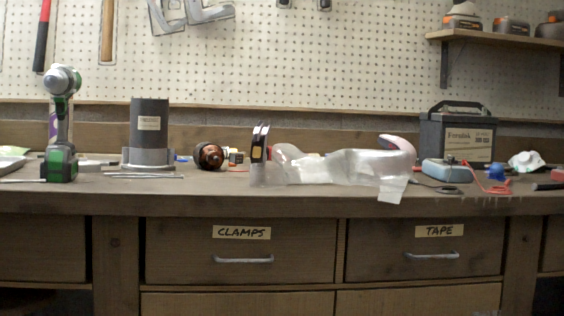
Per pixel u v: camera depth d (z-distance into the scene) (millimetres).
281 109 1888
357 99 1936
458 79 2000
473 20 1850
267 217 1197
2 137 1717
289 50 1880
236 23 1842
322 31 1895
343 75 1920
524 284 1364
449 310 1332
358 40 1920
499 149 2030
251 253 1229
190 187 1242
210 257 1214
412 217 1257
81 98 1772
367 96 1941
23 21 1717
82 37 1756
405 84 1963
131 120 1454
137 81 1800
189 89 1832
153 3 1757
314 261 1256
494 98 2031
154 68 1807
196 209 1169
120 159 1662
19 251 1139
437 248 1308
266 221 1229
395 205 1246
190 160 1718
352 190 1298
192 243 1204
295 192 1241
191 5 1776
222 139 1846
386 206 1243
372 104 1947
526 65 2045
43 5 1696
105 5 1718
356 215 1232
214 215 1176
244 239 1224
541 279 2166
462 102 1825
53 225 1148
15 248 1136
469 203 1280
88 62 1767
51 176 1207
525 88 2052
